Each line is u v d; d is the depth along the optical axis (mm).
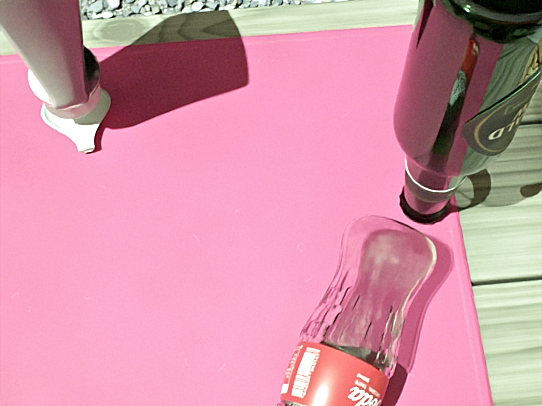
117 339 549
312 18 637
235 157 595
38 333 550
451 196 545
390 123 606
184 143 599
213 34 632
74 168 591
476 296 563
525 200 588
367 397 494
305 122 605
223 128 603
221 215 580
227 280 564
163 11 1556
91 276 564
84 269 565
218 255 570
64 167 591
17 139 599
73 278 563
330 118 607
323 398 488
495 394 540
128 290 561
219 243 573
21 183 587
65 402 535
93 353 546
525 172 595
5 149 596
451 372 544
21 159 593
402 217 581
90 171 590
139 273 565
